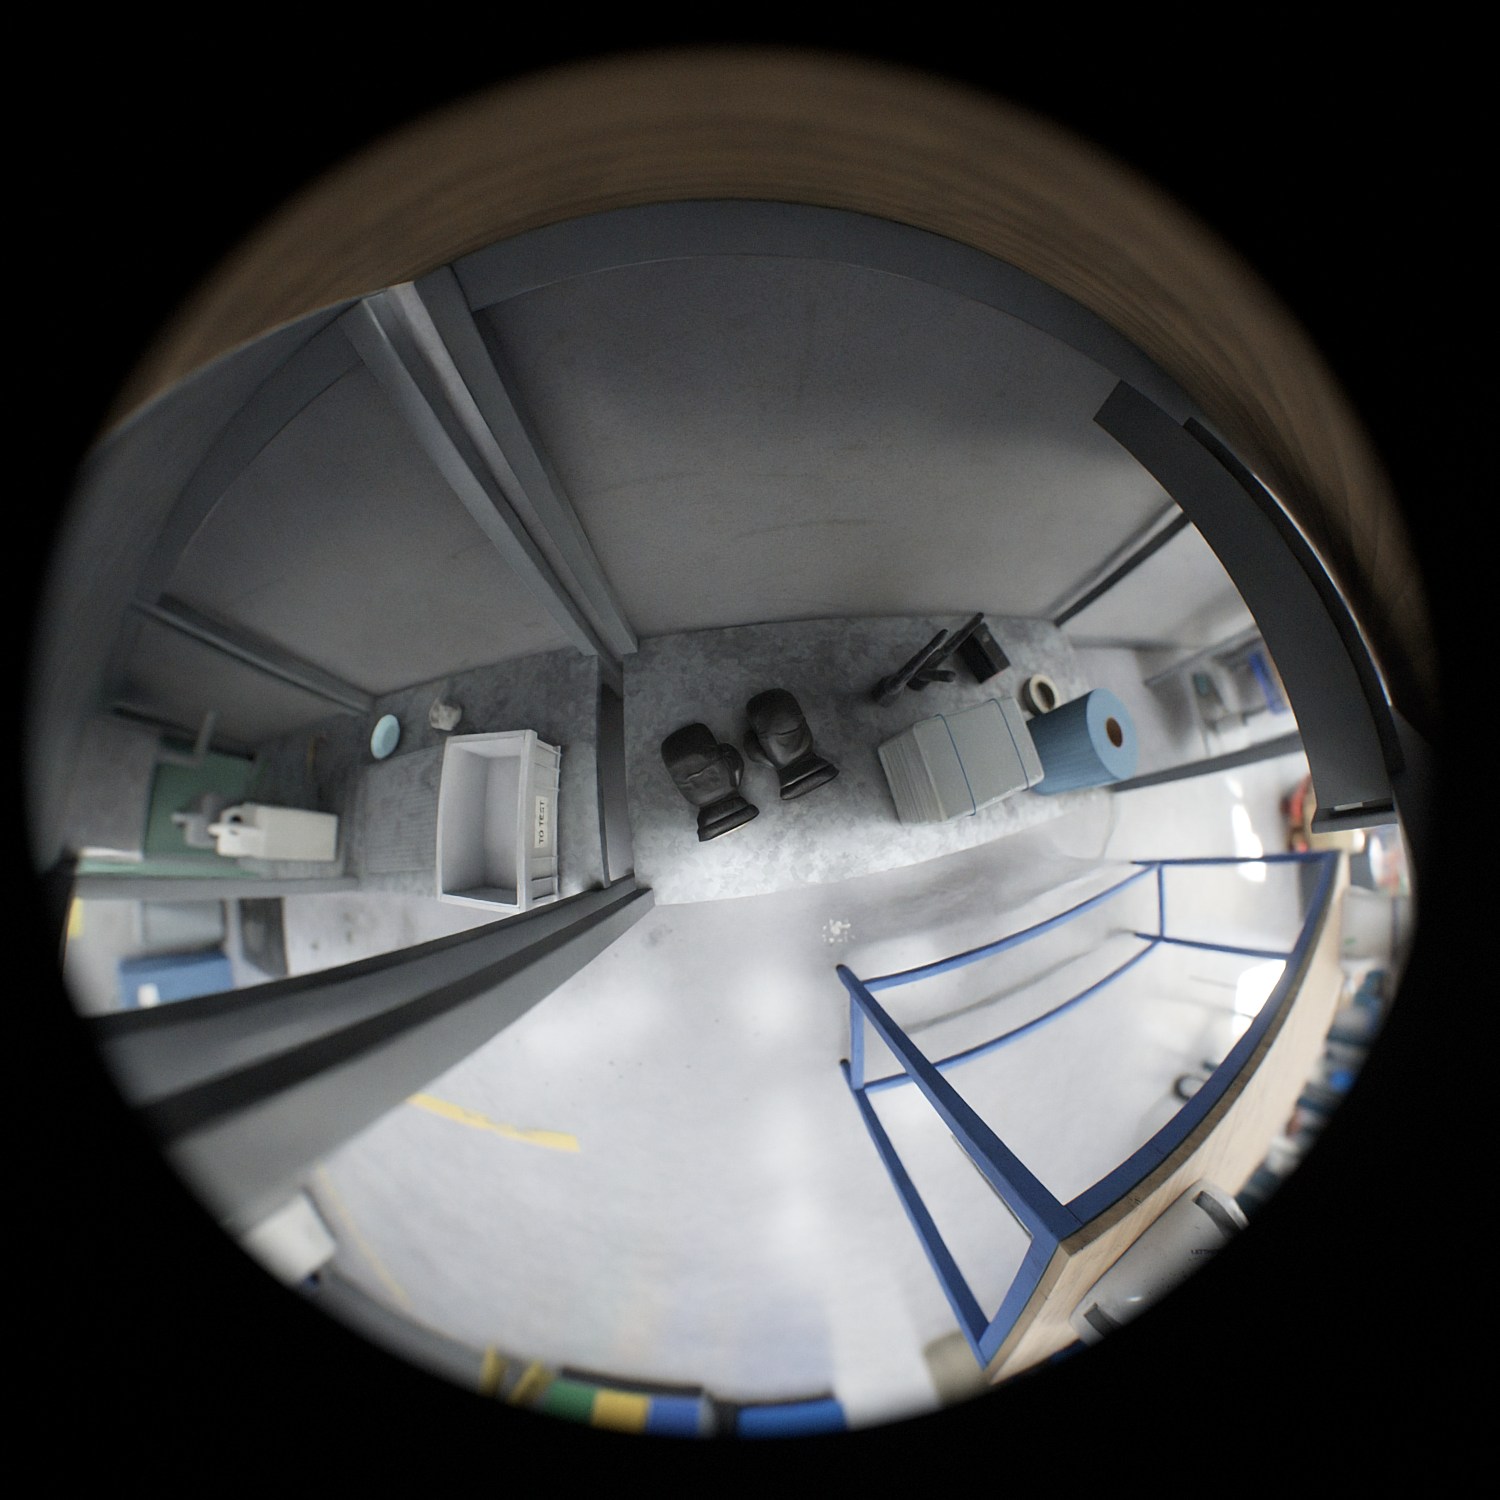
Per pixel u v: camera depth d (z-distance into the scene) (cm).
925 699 63.9
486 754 56.3
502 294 8.8
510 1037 61.3
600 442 28.7
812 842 56.6
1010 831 55.8
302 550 22.6
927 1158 46.5
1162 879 55.7
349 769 58.7
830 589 62.9
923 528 46.5
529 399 21.0
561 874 53.3
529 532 38.7
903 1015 63.9
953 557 53.2
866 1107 42.2
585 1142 51.3
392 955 14.1
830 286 13.5
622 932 37.0
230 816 31.0
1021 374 17.8
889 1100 55.7
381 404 13.9
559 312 13.4
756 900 73.9
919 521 45.0
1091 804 77.1
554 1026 63.4
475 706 62.6
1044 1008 59.6
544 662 65.1
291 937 61.1
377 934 66.9
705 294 14.5
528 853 44.1
